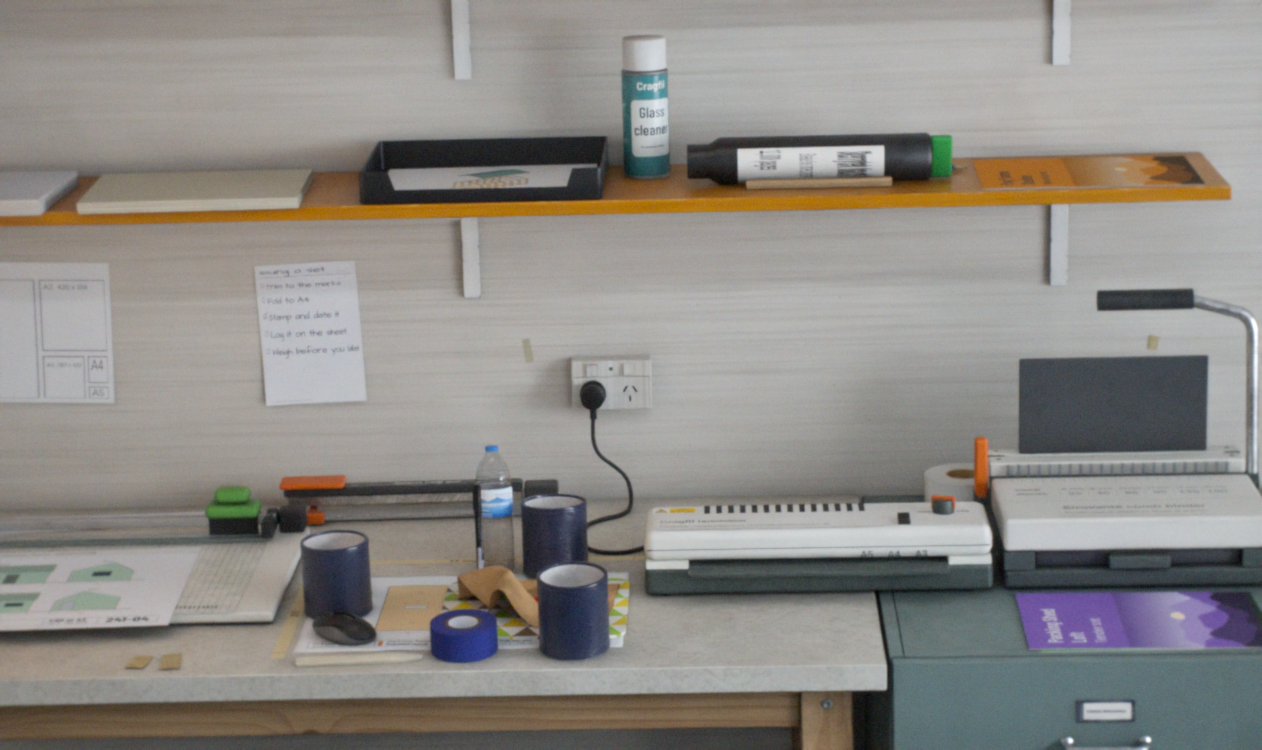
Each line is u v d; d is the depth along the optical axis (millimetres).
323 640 3761
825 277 4245
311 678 3647
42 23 4183
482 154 4198
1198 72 4157
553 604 3643
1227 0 4131
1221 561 3868
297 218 3978
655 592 3883
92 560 4043
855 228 4226
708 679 3634
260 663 3686
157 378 4309
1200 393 4071
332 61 4185
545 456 4324
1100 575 3864
